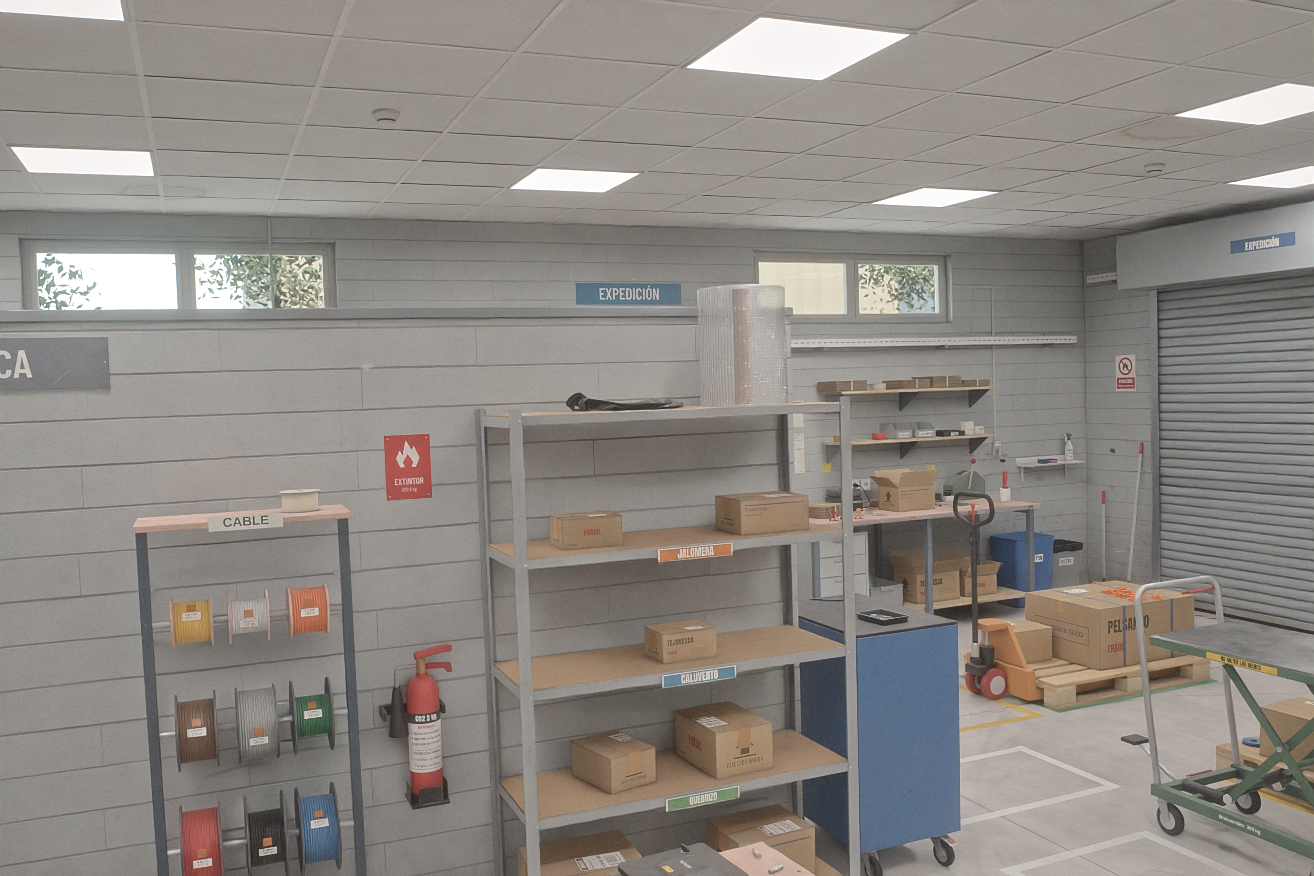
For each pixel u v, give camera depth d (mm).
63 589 3166
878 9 3379
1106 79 4247
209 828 3101
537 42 3593
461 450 3612
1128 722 5741
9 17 3148
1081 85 4328
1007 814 4590
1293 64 4079
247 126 4551
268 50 3564
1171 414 8495
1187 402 8362
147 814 3272
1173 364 8459
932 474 8120
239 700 3147
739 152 5419
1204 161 5958
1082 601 6453
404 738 3569
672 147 5249
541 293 7478
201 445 3301
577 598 3785
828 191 6597
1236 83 4338
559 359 3733
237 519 3066
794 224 7903
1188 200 7308
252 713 3128
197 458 3298
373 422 3499
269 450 3379
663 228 7812
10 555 3110
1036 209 7554
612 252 7668
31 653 3138
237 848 3376
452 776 3635
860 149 5429
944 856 4109
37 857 3158
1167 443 8543
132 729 3250
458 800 3645
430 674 3596
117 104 4129
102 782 3221
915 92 4375
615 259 7678
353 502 3482
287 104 4237
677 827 3963
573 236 7553
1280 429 7620
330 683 3251
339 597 3475
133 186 5695
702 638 3614
